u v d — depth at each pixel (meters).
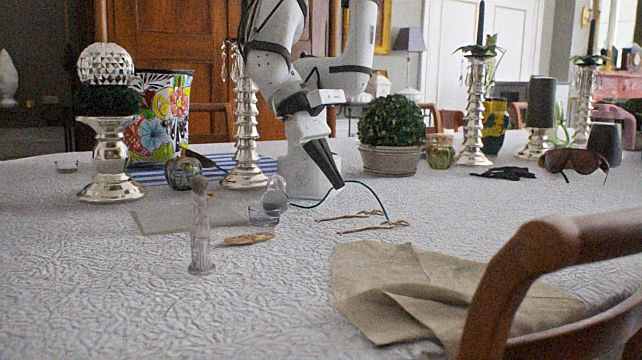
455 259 0.663
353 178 1.270
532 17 5.394
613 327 0.464
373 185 1.187
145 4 2.850
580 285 0.597
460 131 5.132
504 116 1.638
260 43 0.852
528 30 5.396
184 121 1.382
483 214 0.938
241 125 1.115
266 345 0.452
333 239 0.771
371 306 0.530
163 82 1.283
